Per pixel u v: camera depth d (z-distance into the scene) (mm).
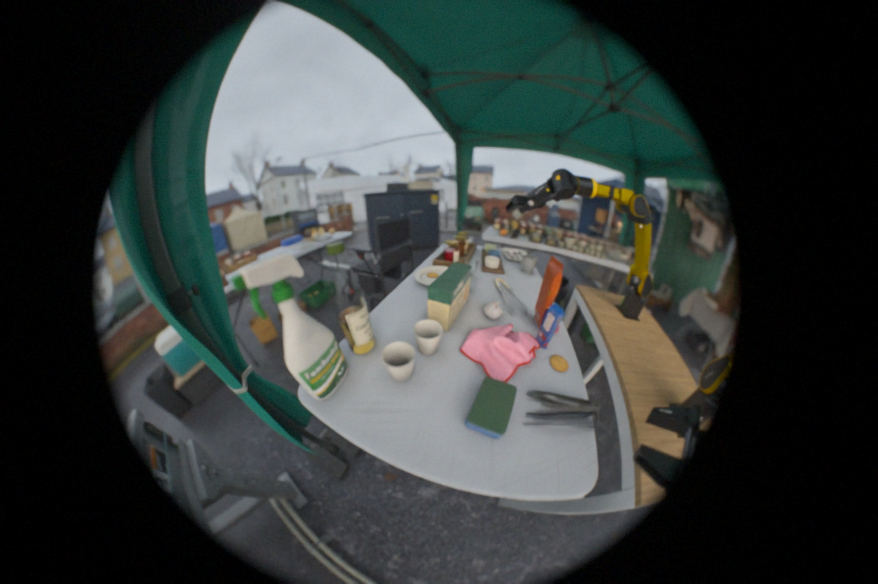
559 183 302
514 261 859
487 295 569
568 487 86
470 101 1211
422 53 520
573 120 964
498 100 1184
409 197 3028
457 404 258
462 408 250
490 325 436
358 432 214
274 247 3516
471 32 308
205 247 198
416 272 720
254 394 293
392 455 184
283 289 185
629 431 98
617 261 895
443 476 153
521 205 440
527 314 460
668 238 827
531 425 197
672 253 841
